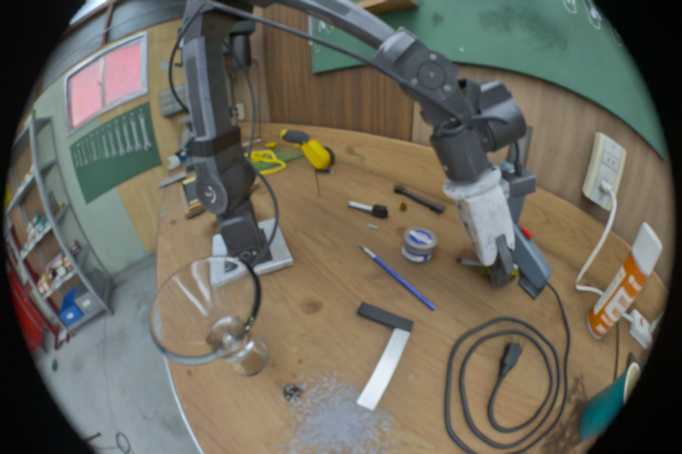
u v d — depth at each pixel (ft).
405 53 0.467
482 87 0.470
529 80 0.717
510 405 0.368
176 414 1.742
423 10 0.920
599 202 0.525
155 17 1.914
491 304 0.772
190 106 0.628
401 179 1.865
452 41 0.941
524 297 0.755
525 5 0.353
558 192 0.857
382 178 2.004
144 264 4.670
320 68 2.008
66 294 1.995
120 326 2.849
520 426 0.266
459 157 0.595
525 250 0.816
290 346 0.698
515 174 0.636
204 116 0.650
